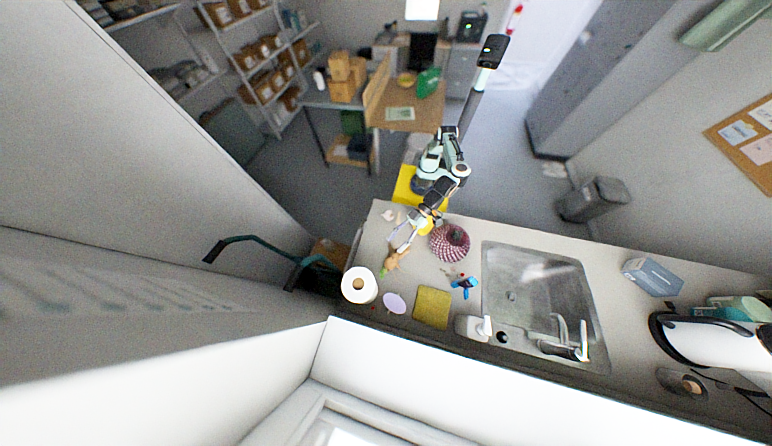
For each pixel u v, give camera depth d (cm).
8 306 11.0
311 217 198.8
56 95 32.8
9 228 30.7
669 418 33.0
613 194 138.2
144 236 50.1
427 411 36.7
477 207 191.8
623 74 135.4
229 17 167.3
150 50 148.3
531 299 82.4
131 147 44.2
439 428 35.3
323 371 41.4
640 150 140.9
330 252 128.8
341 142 235.0
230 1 170.3
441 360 41.0
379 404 37.8
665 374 52.5
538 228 175.1
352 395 39.0
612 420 33.7
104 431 9.3
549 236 80.8
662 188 123.4
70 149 35.6
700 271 68.4
